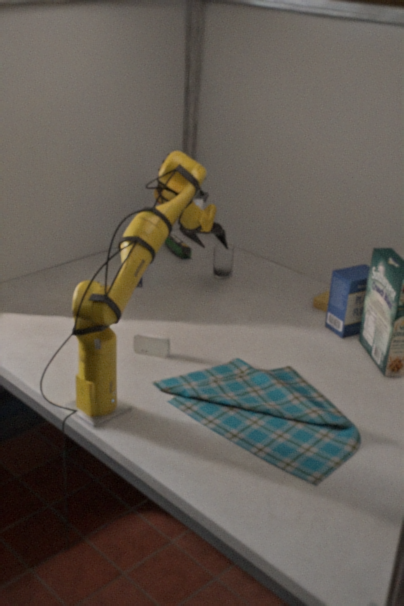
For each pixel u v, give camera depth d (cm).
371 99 228.0
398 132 224.6
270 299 247.0
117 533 253.2
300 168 254.6
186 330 225.3
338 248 252.5
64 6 231.3
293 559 144.7
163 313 234.6
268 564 144.2
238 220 282.3
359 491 163.2
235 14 256.1
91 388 178.2
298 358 213.3
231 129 272.0
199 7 264.8
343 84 233.5
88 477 278.1
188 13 265.9
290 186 259.8
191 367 206.4
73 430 186.7
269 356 213.6
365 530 152.6
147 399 191.4
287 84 248.7
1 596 227.8
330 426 184.0
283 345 219.7
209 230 232.6
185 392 192.5
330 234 253.2
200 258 275.3
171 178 188.7
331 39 232.1
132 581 235.2
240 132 269.3
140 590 232.1
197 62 272.8
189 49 271.2
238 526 152.0
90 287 171.3
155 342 208.6
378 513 157.3
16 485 272.5
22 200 244.4
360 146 235.3
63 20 232.7
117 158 266.7
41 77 234.0
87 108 250.2
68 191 256.3
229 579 237.5
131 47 254.5
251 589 234.2
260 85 256.9
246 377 201.6
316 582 139.8
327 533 151.3
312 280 262.1
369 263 245.2
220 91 270.7
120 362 207.1
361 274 221.3
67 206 258.2
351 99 232.9
